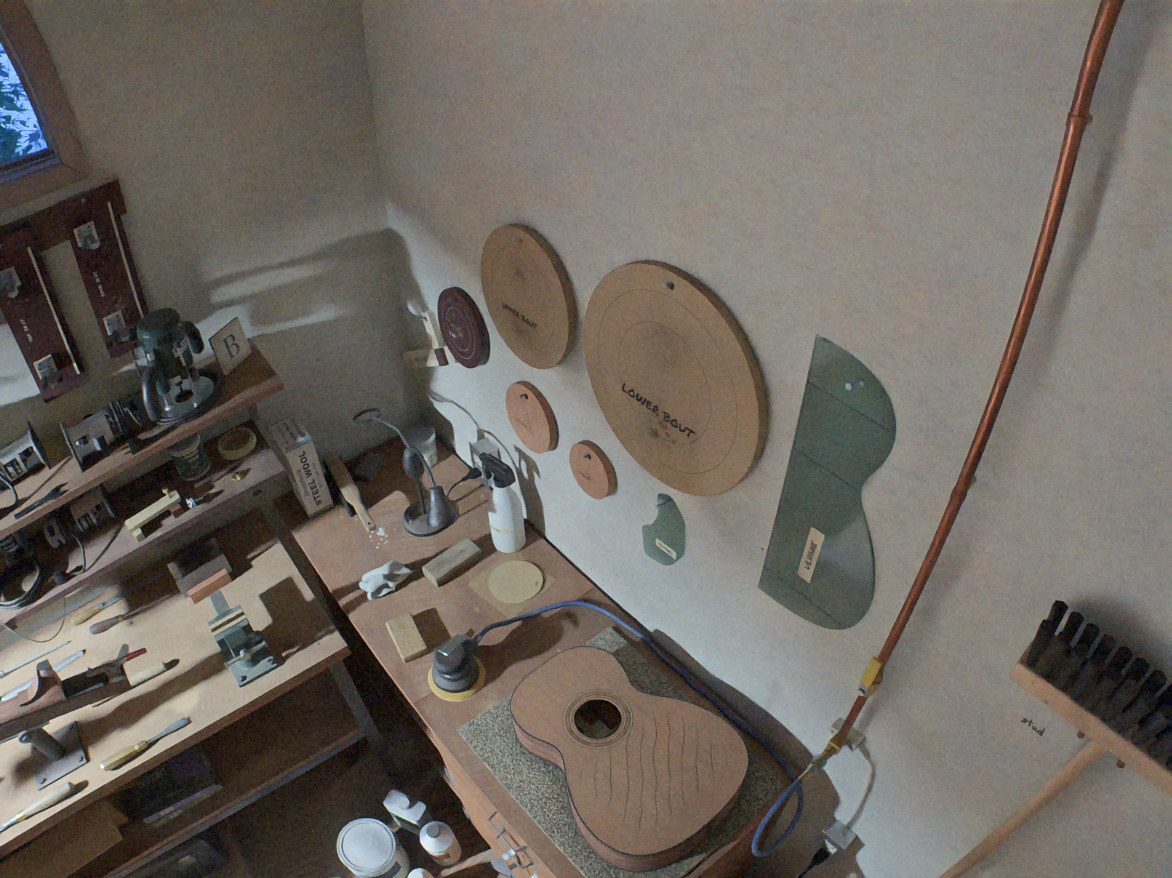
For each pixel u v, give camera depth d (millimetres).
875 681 1005
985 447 759
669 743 1301
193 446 1566
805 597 1115
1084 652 649
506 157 1244
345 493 1844
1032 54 519
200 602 1654
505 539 1756
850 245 792
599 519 1568
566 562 1769
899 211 720
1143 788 720
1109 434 622
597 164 1068
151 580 1692
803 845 1506
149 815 1492
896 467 880
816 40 691
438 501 1622
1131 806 743
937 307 736
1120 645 689
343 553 1789
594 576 1716
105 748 1316
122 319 1368
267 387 1506
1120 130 490
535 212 1252
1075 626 682
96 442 1299
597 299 1185
